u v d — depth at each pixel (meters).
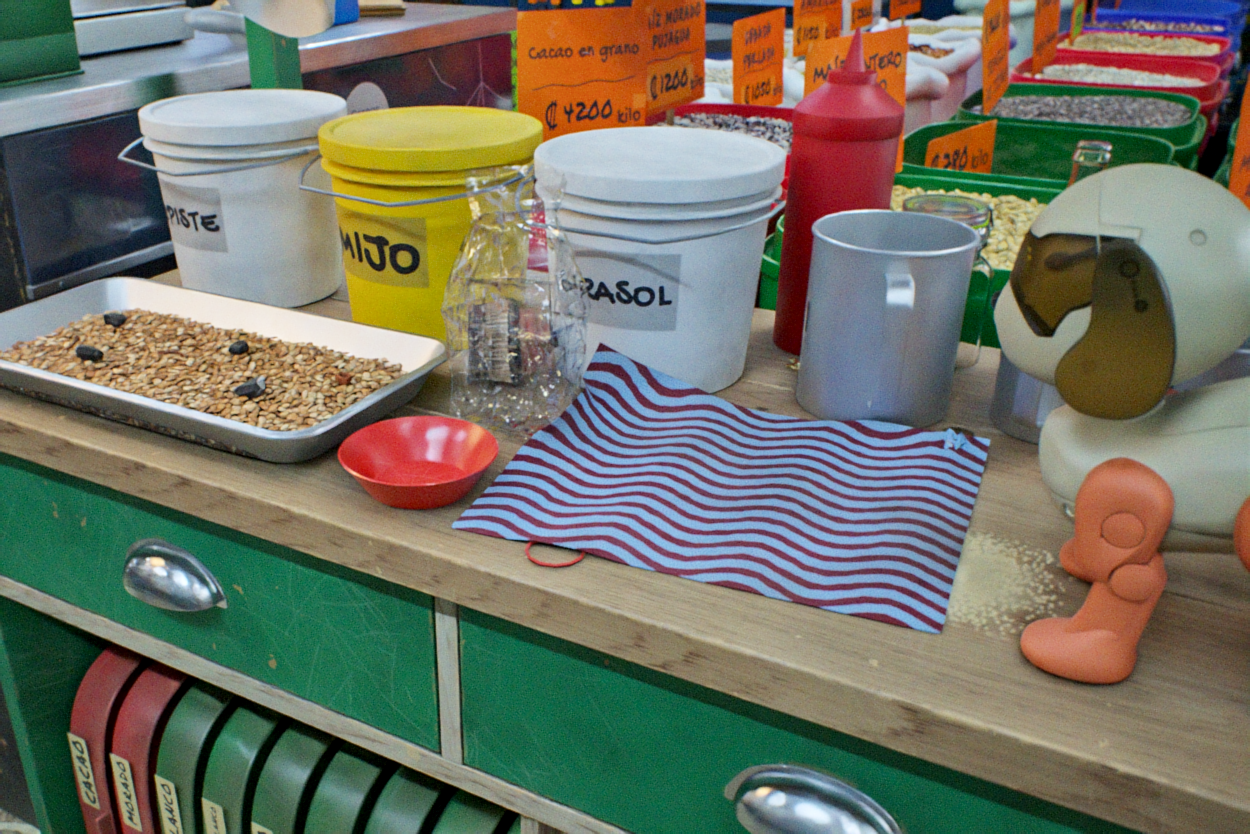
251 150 0.980
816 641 0.596
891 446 0.791
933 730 0.551
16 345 0.935
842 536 0.685
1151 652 0.584
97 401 0.838
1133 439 0.540
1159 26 2.605
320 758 1.093
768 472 0.760
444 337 0.953
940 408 0.822
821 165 0.872
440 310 0.940
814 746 0.627
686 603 0.628
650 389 0.853
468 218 0.907
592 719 0.706
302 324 0.944
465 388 0.894
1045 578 0.645
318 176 1.025
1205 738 0.526
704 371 0.860
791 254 0.918
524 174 0.902
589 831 0.747
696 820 0.694
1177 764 0.511
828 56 1.199
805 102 0.877
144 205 1.209
